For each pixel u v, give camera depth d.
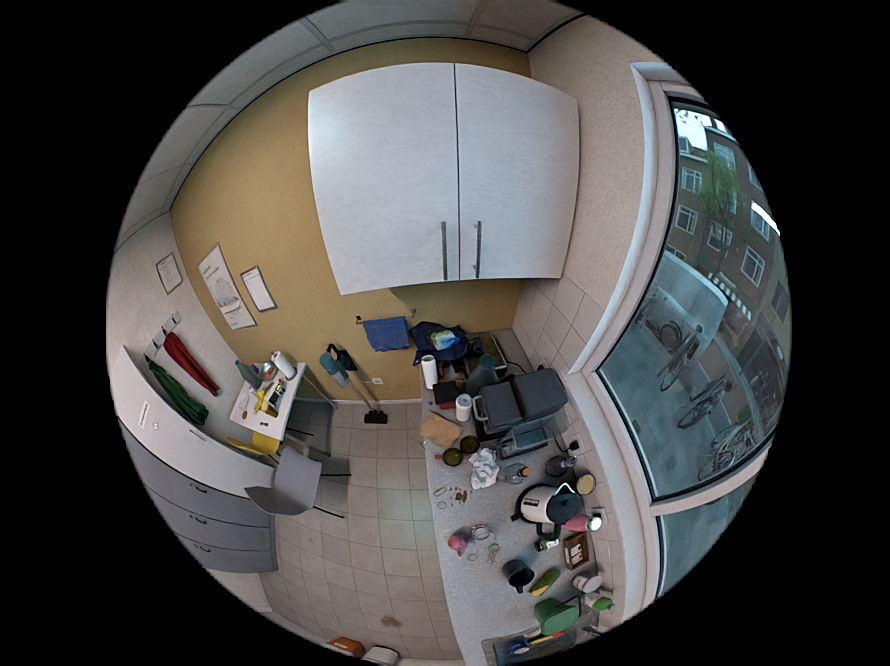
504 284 0.965
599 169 0.251
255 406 0.773
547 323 0.764
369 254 0.458
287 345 1.036
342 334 1.048
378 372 1.344
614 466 0.297
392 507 0.905
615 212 0.274
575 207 0.423
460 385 0.860
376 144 0.254
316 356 1.151
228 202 0.272
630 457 0.273
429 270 0.522
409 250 0.472
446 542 0.314
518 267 0.545
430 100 0.182
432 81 0.135
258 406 0.777
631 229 0.244
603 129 0.141
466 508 0.430
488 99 0.181
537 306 0.839
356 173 0.297
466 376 0.867
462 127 0.248
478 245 0.444
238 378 0.979
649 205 0.178
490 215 0.427
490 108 0.203
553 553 0.196
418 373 1.403
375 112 0.185
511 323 1.169
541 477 0.488
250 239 0.490
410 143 0.269
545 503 0.295
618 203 0.250
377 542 0.613
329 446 1.262
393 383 1.466
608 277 0.375
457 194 0.381
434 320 1.073
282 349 1.054
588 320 0.494
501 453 0.567
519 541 0.285
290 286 0.757
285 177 0.378
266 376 0.967
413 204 0.387
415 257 0.489
